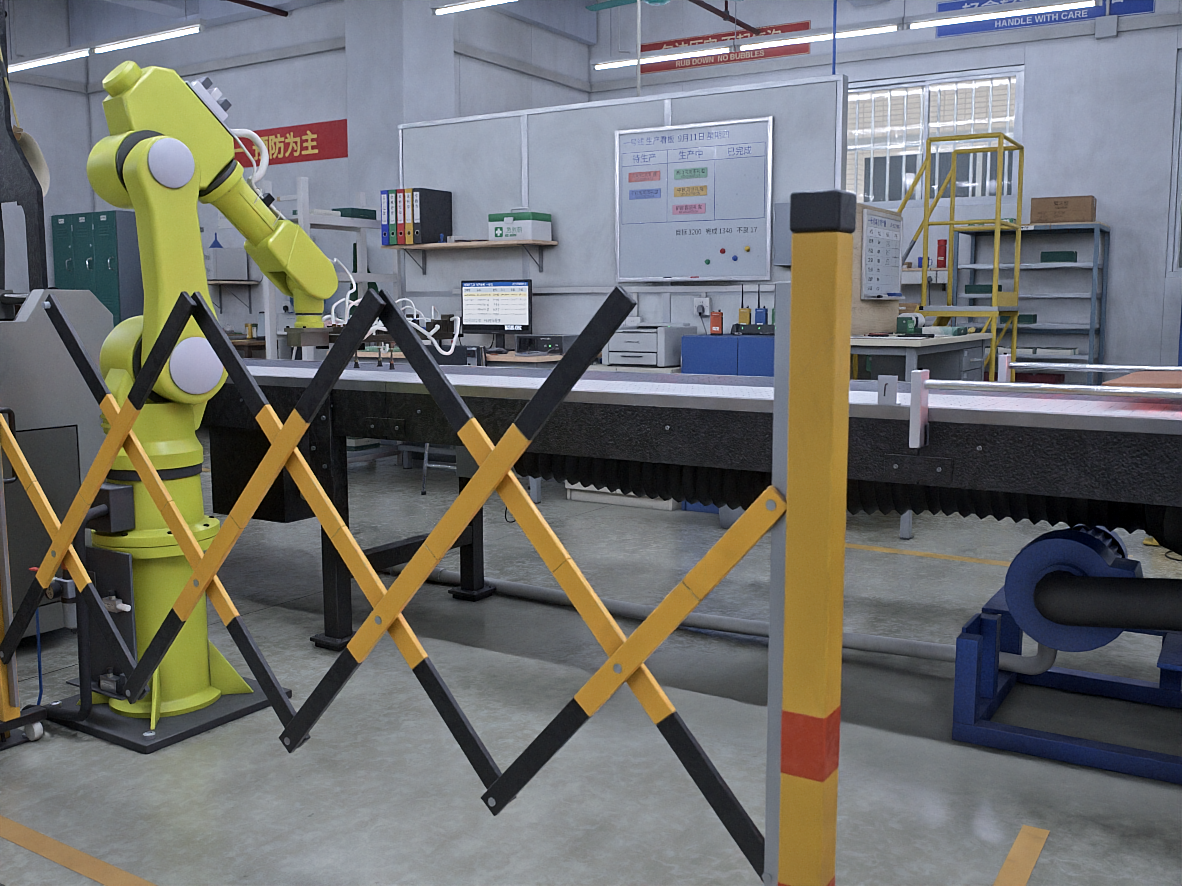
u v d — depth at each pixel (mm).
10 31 9138
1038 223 7500
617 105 5864
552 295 6208
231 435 4218
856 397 2514
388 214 6414
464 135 6418
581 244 6075
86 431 3285
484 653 3215
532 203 6217
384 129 7657
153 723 2580
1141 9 7501
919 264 8310
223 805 2232
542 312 6260
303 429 1865
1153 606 2278
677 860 2012
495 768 1751
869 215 5438
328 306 8483
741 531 1448
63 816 2178
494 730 2632
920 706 2781
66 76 9592
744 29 9040
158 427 2608
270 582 4037
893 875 1954
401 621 1822
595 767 2420
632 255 5894
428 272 6669
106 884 1920
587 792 2296
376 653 3215
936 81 8329
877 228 5554
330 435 3150
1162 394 1976
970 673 2525
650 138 5763
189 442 2671
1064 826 2133
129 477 2595
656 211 5790
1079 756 2415
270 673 2014
